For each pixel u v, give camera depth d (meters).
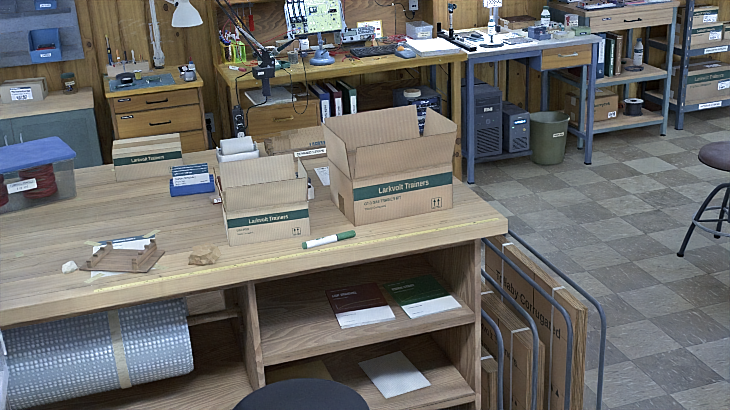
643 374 3.057
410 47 4.661
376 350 2.607
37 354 2.034
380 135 2.316
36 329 2.049
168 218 2.270
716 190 3.746
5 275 2.002
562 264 3.883
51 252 2.108
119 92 4.230
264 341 2.207
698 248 3.959
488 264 3.082
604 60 5.181
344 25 4.485
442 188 2.198
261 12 4.736
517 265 2.847
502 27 5.148
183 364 2.154
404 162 2.121
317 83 5.177
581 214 4.388
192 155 2.745
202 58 4.920
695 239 4.048
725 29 5.548
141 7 4.723
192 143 4.453
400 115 2.327
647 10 5.104
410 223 2.155
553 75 5.466
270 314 2.336
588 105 4.923
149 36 4.793
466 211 2.207
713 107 5.571
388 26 4.981
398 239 2.074
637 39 5.419
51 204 2.410
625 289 3.638
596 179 4.827
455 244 2.187
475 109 4.764
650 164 5.001
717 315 3.403
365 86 5.063
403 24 5.004
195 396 2.294
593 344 3.256
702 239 4.044
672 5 5.125
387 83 5.098
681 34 5.479
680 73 5.430
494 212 2.191
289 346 2.179
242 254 2.039
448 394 2.378
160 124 4.333
